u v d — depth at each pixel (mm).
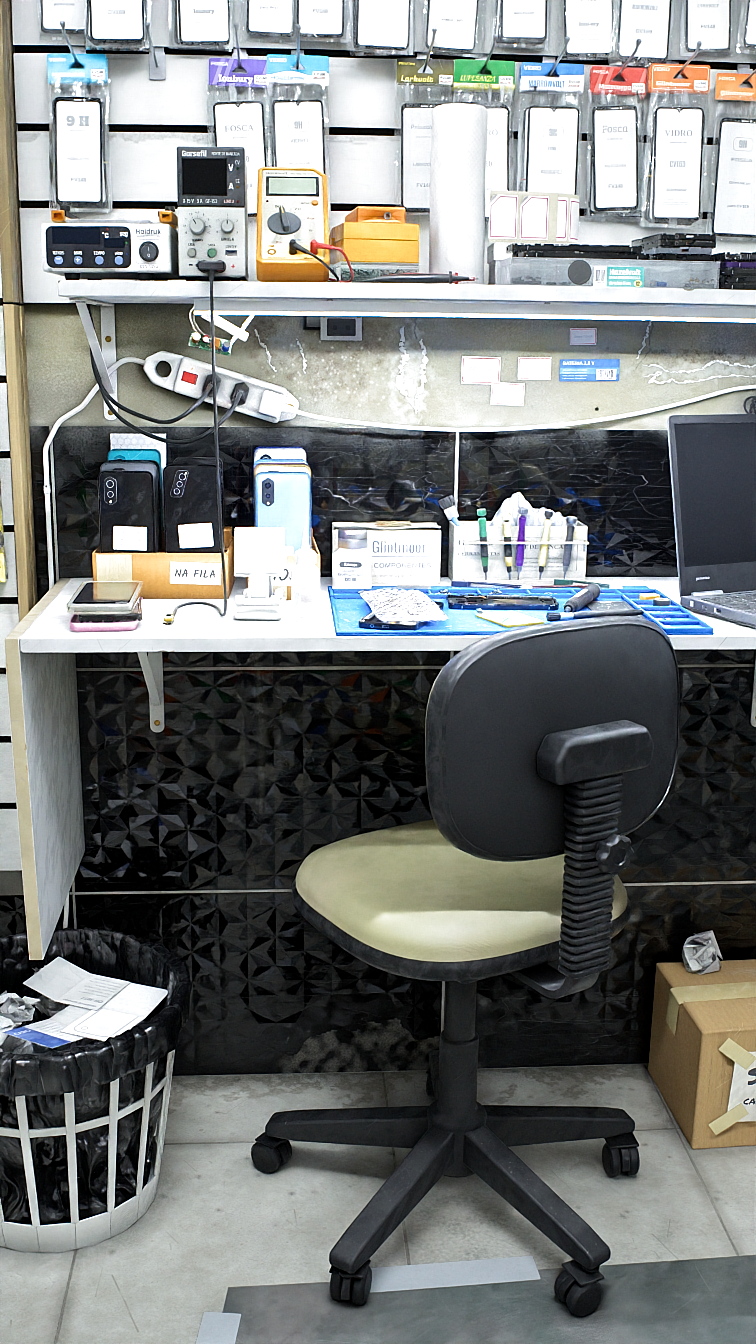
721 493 1830
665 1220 1865
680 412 2006
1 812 2010
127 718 2062
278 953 2178
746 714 2125
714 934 2221
